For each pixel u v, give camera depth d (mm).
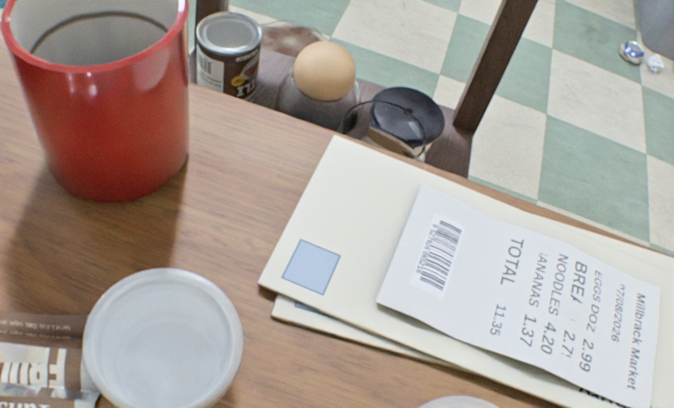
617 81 1679
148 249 283
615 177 1441
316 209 307
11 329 244
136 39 297
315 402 255
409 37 1607
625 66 1734
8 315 244
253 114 345
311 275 284
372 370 268
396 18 1647
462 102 757
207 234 294
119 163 266
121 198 288
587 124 1537
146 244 285
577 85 1627
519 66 1624
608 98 1622
